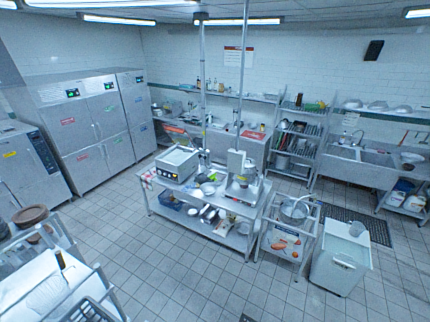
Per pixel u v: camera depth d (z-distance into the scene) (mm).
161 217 3417
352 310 2299
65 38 3557
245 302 2343
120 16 2775
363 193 3984
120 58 4504
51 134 3022
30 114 2996
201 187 2593
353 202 3766
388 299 2408
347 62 3252
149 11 2088
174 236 3099
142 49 4936
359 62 3187
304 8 1697
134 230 3184
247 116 4499
